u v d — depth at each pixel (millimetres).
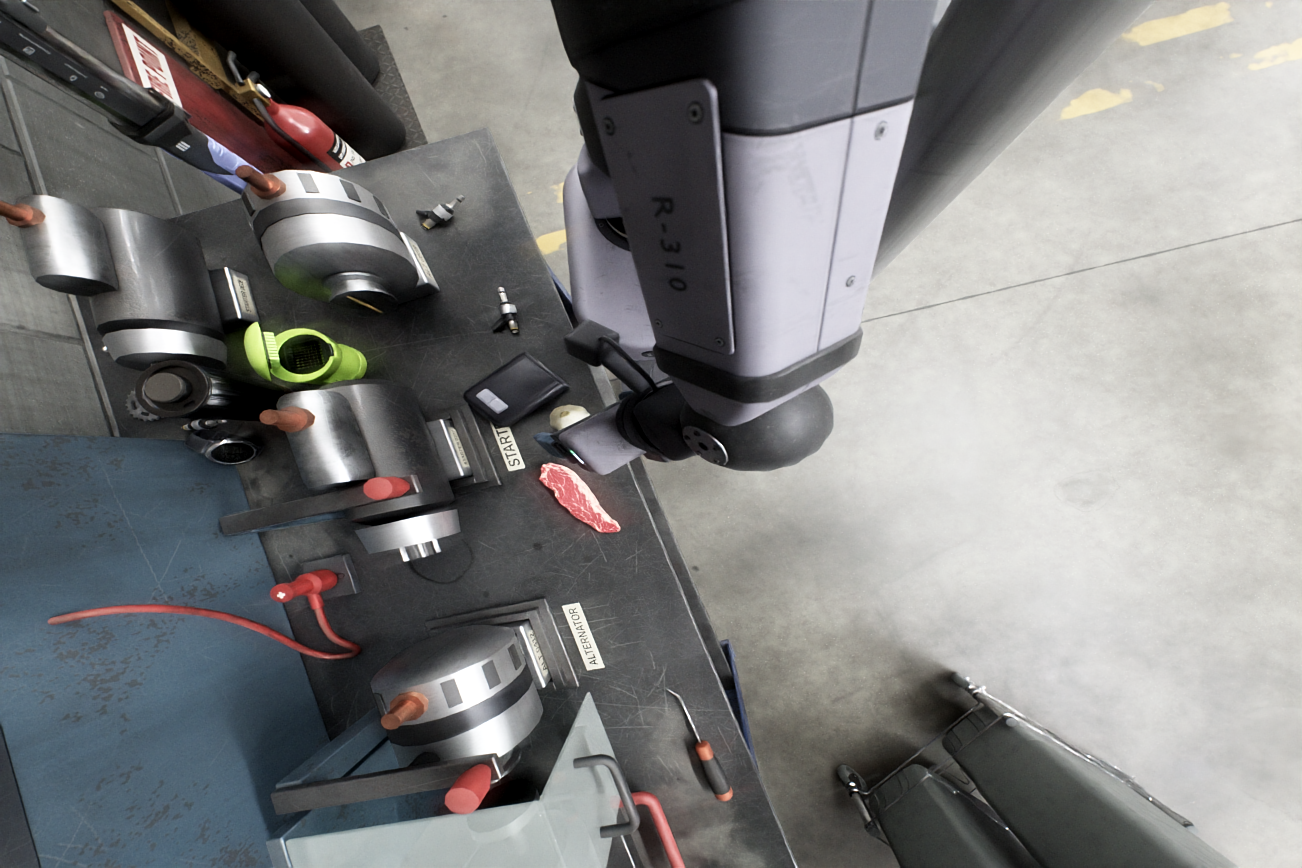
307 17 1067
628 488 535
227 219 604
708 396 171
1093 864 722
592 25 87
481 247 567
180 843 394
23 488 391
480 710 390
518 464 548
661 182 106
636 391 267
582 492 530
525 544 544
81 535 414
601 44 89
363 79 1253
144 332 476
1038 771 894
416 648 450
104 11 866
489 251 566
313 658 563
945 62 141
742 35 73
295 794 355
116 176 753
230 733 460
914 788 1054
